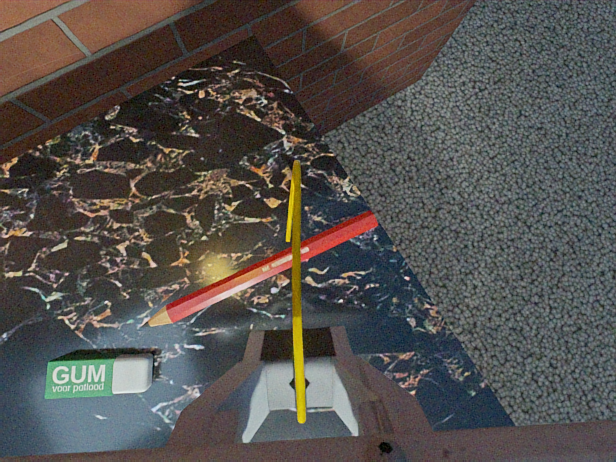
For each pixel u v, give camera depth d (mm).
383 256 201
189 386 183
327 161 209
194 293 186
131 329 186
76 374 170
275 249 198
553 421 971
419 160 1089
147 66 408
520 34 1192
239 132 210
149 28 361
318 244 193
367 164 1077
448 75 1148
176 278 192
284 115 213
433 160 1091
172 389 182
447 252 1041
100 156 202
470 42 1175
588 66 1184
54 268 190
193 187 202
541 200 1087
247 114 212
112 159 202
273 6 436
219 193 202
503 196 1083
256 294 193
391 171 1077
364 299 196
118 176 201
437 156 1094
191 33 400
